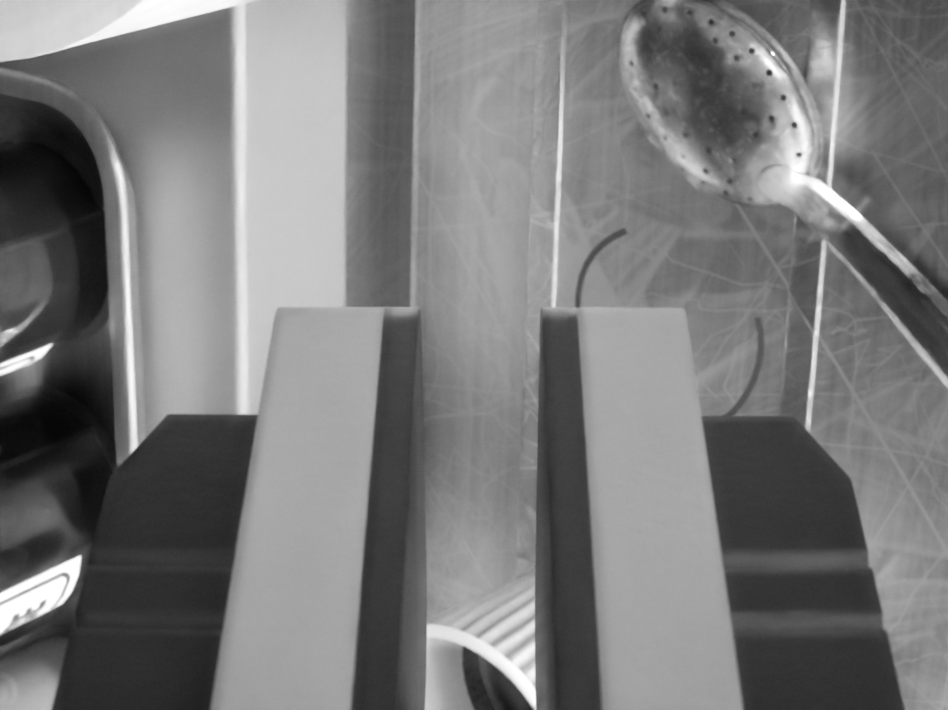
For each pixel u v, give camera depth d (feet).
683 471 0.279
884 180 1.435
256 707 0.239
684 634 0.250
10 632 1.838
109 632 0.271
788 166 1.424
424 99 1.660
